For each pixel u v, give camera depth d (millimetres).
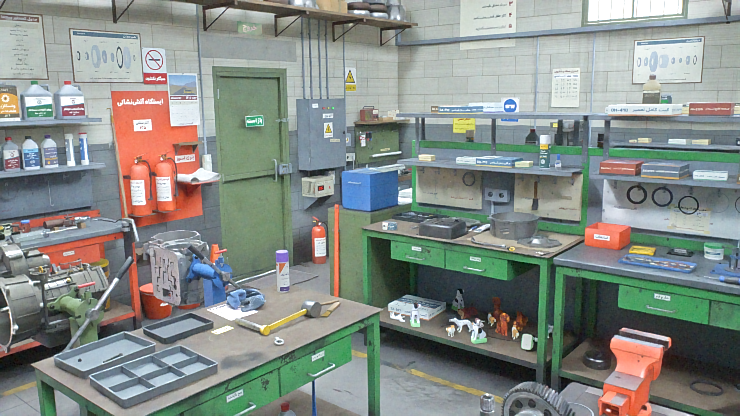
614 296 3892
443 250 3909
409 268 4892
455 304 4518
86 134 4505
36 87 4213
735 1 5311
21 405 3634
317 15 6113
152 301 4989
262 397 2354
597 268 3279
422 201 4681
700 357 3620
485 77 6928
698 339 3612
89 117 4699
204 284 3151
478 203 4376
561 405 1453
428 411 3512
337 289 4706
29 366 4171
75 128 4624
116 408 1981
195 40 5361
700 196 3462
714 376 3406
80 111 4448
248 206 6073
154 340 2540
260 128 6092
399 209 4704
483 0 6795
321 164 6499
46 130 4461
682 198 3479
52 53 4438
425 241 3983
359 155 7223
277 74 6144
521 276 4285
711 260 3332
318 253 6616
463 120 7175
